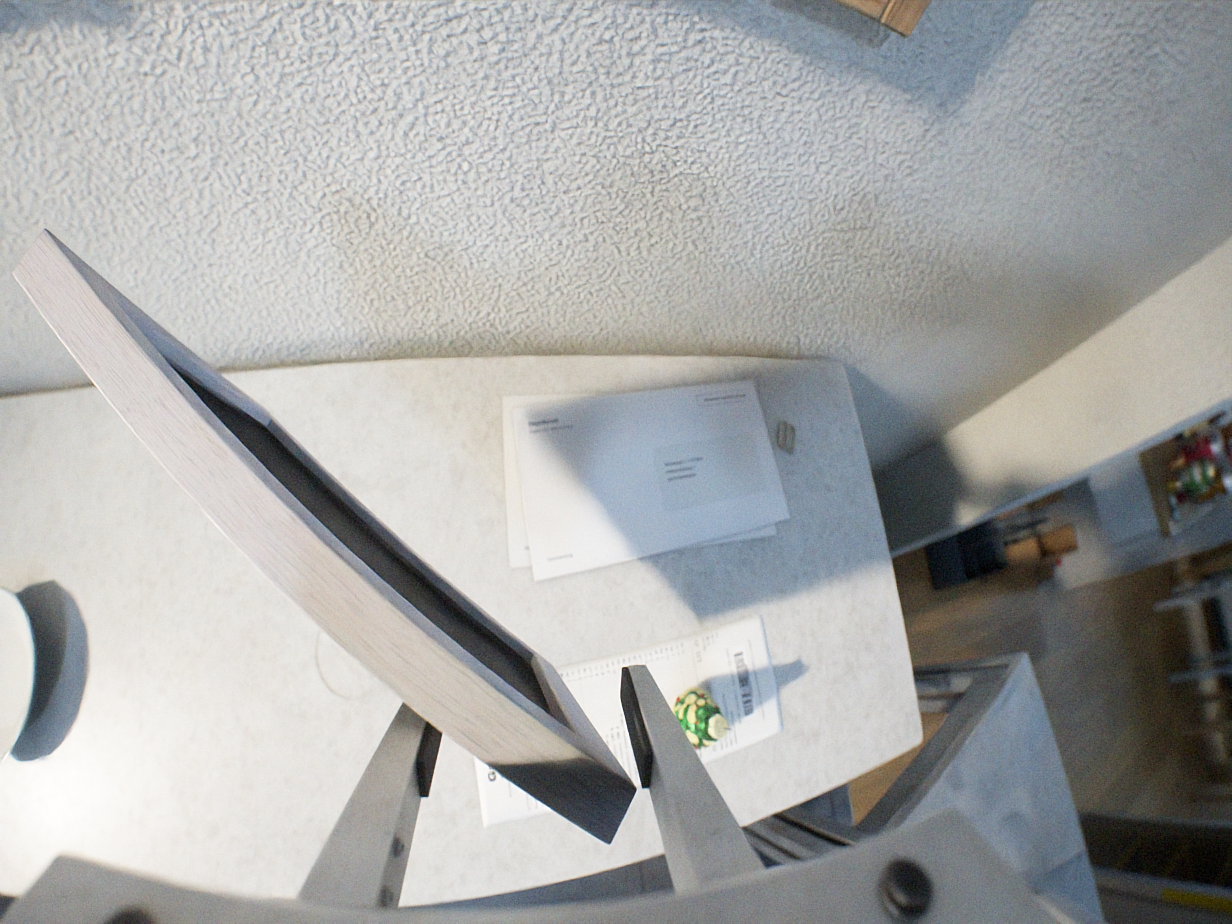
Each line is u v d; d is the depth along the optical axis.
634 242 0.309
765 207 0.295
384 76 0.181
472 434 0.344
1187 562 2.226
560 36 0.185
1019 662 0.407
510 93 0.204
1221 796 1.449
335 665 0.272
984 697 0.404
